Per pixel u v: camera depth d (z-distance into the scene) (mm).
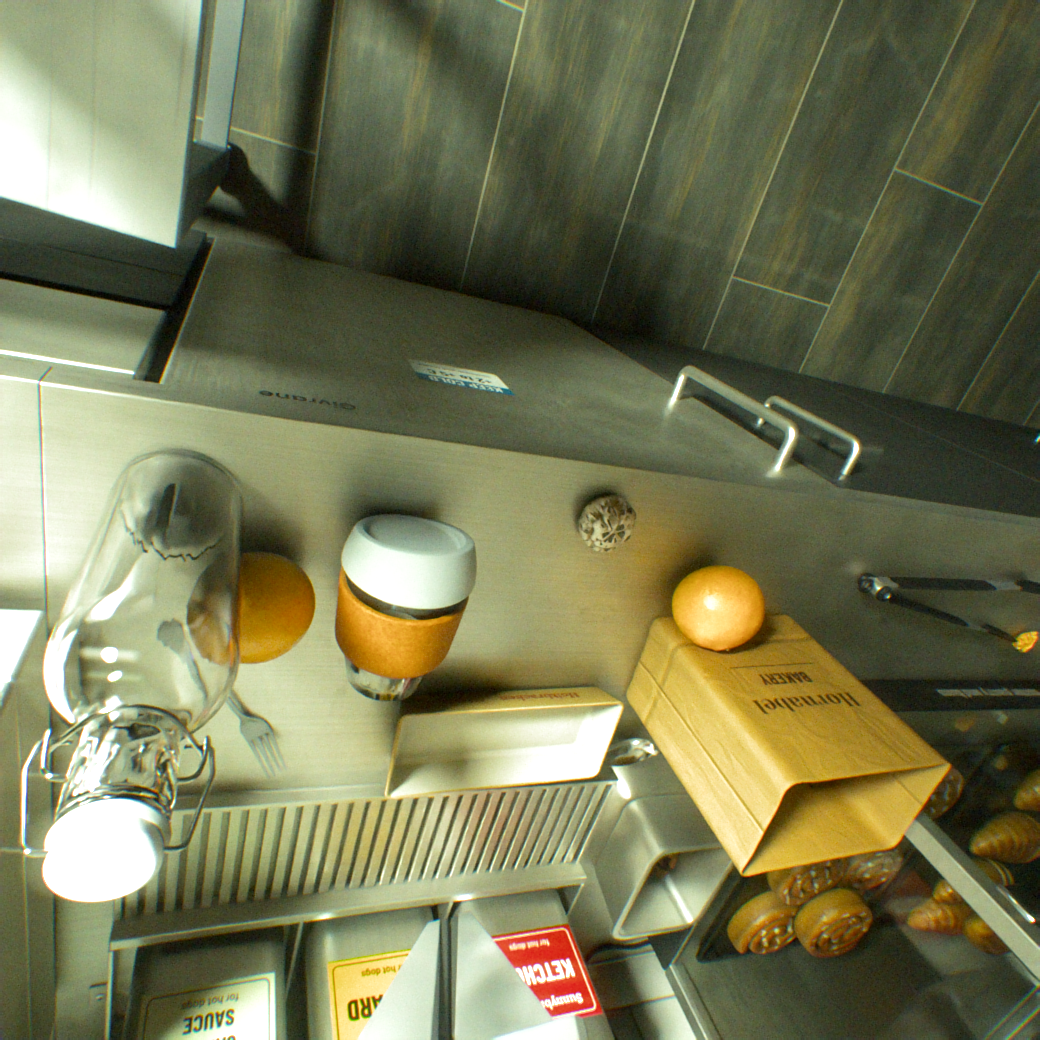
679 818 724
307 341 653
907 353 1790
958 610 756
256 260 976
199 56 365
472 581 439
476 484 486
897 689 764
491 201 1287
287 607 414
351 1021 569
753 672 563
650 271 1456
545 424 618
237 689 510
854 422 1134
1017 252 1736
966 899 542
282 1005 574
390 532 449
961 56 1435
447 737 599
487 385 686
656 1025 857
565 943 681
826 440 921
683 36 1250
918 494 777
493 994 137
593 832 722
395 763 591
